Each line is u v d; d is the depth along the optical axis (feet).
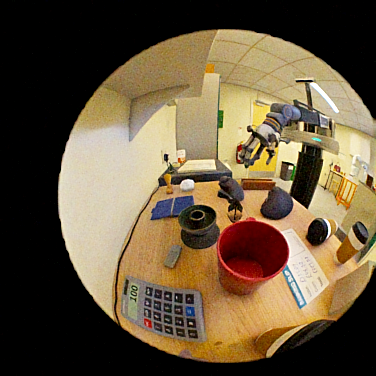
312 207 5.202
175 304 0.265
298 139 1.988
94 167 0.267
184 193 1.301
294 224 0.837
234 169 8.401
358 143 2.521
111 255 0.339
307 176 2.641
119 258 0.396
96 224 0.276
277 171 9.526
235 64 2.286
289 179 9.064
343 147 4.978
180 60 0.181
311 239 0.613
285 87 3.771
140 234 0.655
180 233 0.740
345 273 0.230
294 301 0.272
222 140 7.034
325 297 0.183
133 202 0.830
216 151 3.515
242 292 0.320
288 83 2.993
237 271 0.494
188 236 0.702
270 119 0.849
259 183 1.391
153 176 1.413
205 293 0.378
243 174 8.817
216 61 2.012
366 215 1.493
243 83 4.491
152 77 0.258
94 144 0.210
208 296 0.364
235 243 0.503
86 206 0.200
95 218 0.277
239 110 6.071
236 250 0.546
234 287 0.299
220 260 0.279
